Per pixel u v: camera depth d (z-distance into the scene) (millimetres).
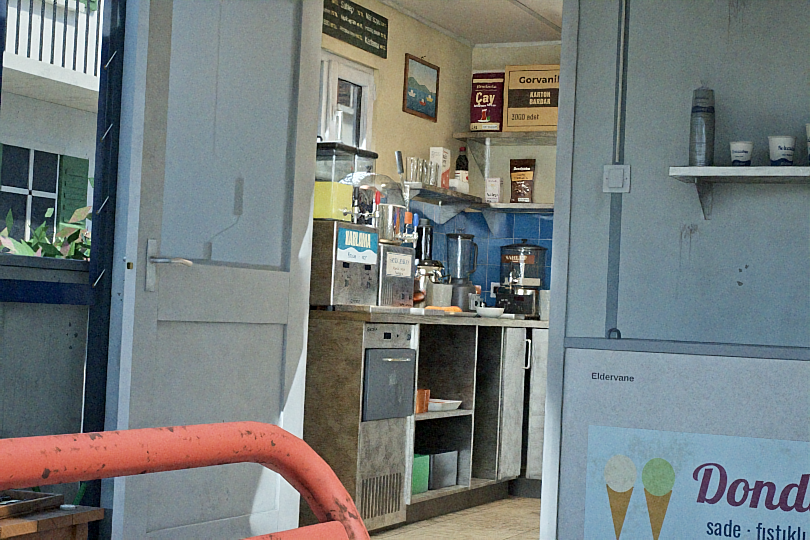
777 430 3616
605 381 3808
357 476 5635
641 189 4384
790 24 4219
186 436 683
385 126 7209
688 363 3718
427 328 6831
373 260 6073
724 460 3667
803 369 3596
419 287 6951
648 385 3759
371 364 5703
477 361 7081
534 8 7192
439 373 6794
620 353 3795
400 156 6837
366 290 6023
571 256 4468
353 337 5664
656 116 4375
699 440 3696
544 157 8009
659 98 4374
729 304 4256
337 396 5681
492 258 8102
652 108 4381
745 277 4240
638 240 4381
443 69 7850
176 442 674
